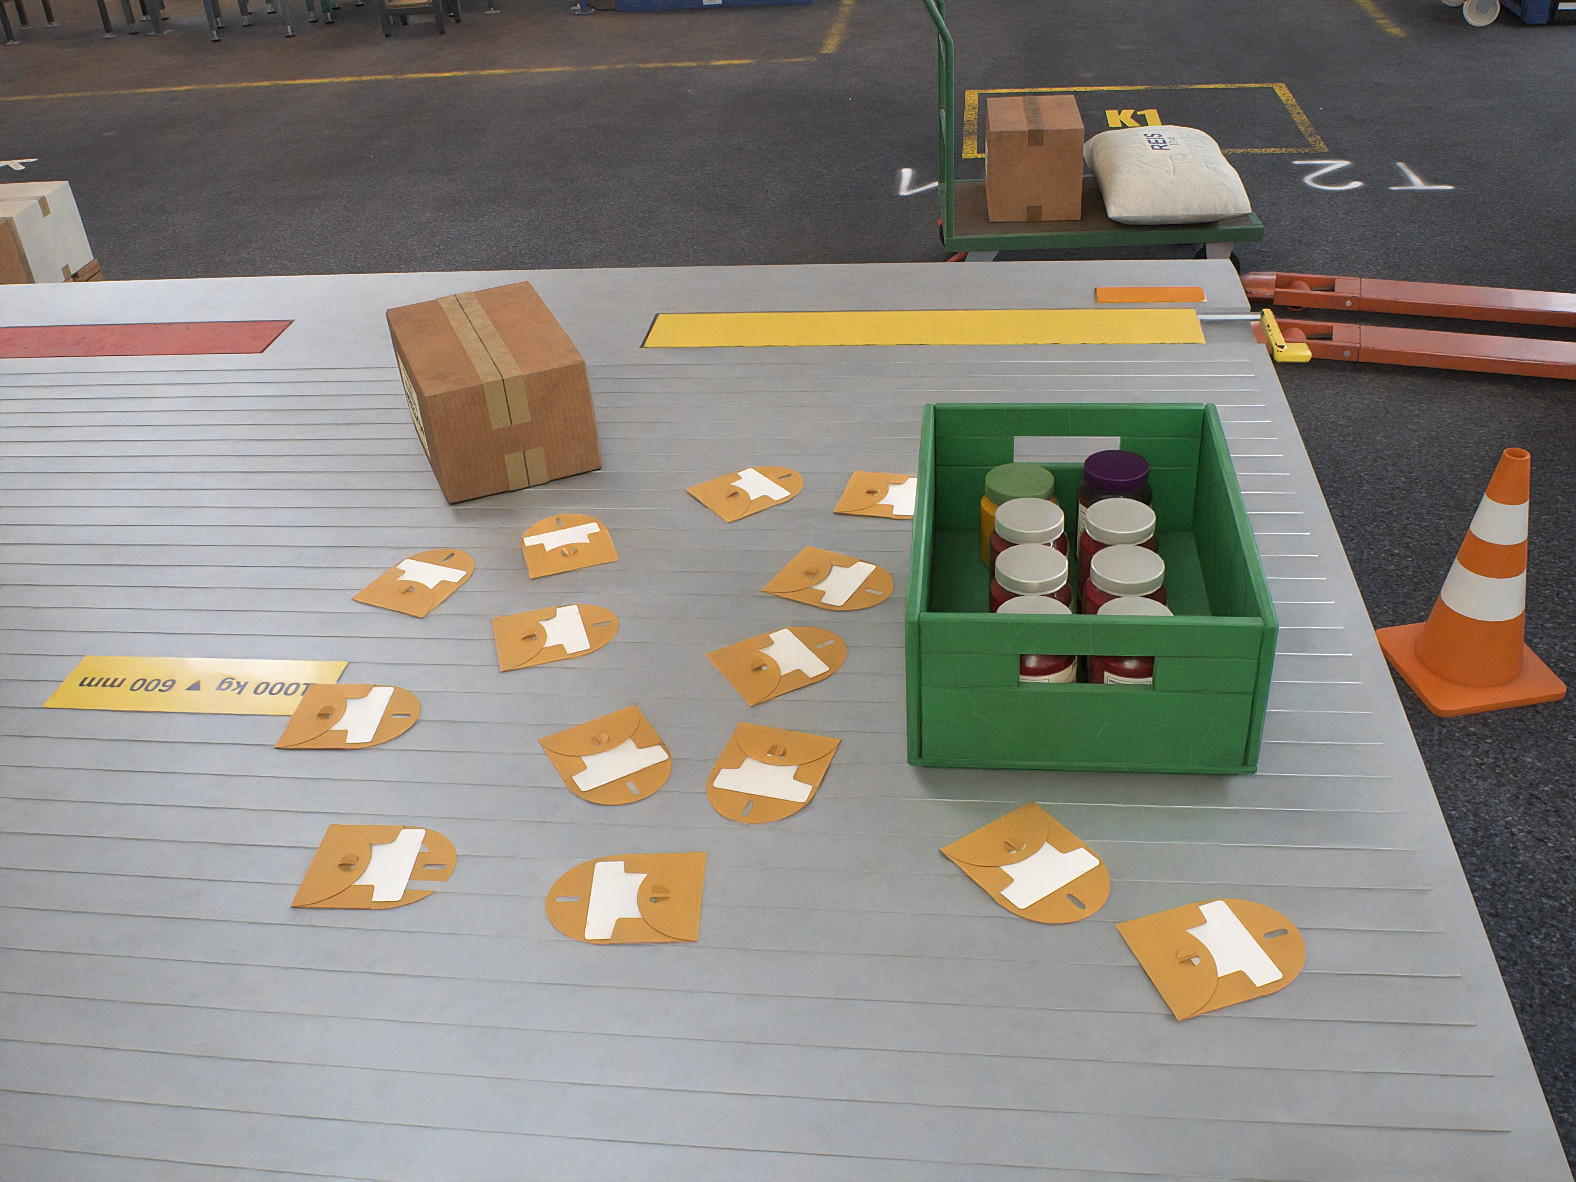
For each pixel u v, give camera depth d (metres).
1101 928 1.117
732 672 1.421
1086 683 1.213
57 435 1.992
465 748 1.351
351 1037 1.072
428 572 1.616
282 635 1.532
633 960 1.120
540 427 1.732
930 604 1.460
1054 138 4.503
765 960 1.112
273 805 1.299
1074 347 2.014
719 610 1.520
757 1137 0.977
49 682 1.487
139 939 1.169
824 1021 1.059
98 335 2.300
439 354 1.752
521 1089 1.024
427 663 1.471
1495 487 2.717
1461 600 2.825
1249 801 1.223
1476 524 2.772
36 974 1.142
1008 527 1.359
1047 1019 1.047
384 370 2.100
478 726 1.380
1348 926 1.099
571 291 2.313
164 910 1.194
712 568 1.588
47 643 1.549
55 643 1.548
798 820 1.242
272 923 1.175
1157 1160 0.941
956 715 1.236
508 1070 1.037
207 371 2.143
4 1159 0.995
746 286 2.282
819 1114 0.991
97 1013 1.105
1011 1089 0.998
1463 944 1.077
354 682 1.451
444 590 1.581
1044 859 1.180
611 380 2.018
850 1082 1.012
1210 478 1.433
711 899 1.168
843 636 1.466
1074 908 1.134
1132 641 1.173
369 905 1.184
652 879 1.187
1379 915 1.107
